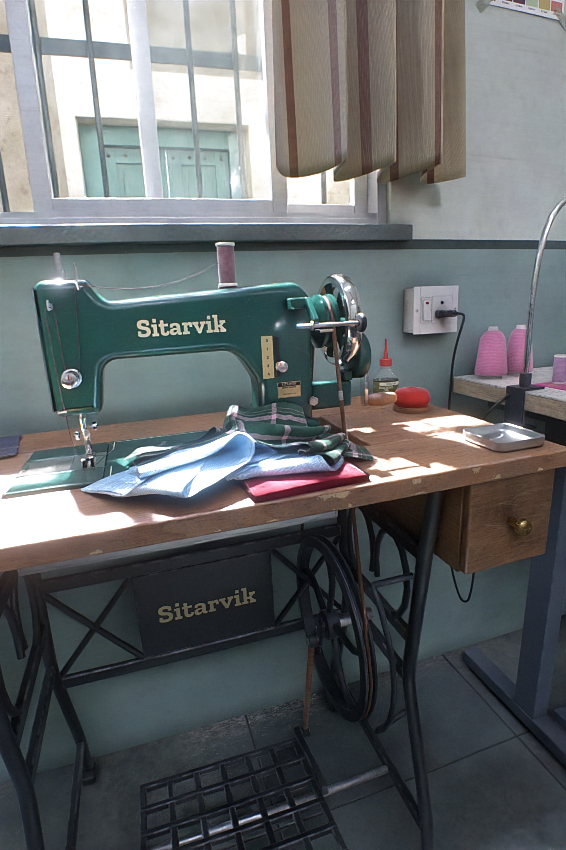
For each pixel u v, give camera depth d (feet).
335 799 2.975
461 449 2.005
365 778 2.748
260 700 3.673
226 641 2.988
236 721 3.600
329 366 3.186
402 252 3.156
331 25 2.327
